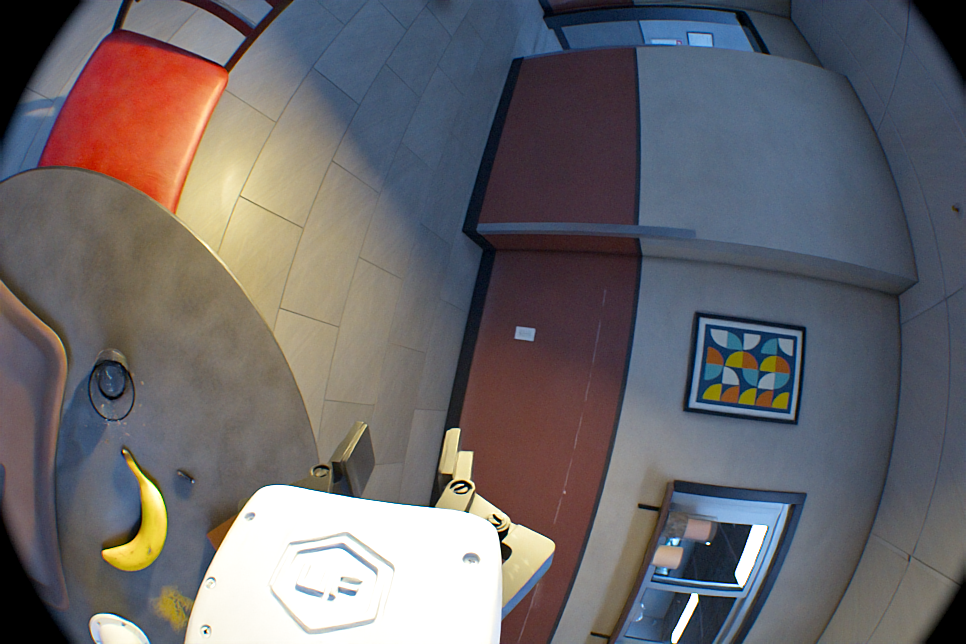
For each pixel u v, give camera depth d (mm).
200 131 434
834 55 1038
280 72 877
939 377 556
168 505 267
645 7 2190
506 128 2135
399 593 78
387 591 78
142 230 235
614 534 1577
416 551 94
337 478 149
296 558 83
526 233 1930
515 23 2264
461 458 173
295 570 78
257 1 630
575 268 2008
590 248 1933
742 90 1443
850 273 1128
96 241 177
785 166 1284
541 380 1955
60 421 131
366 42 1166
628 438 1678
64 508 102
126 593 146
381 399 1658
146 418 256
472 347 2185
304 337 1243
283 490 111
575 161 1850
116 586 135
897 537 542
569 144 1893
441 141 1786
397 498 1806
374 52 1226
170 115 351
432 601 77
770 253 1335
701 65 1593
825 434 1172
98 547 135
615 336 1827
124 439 222
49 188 88
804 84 1218
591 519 1652
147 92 278
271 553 81
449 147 1857
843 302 1237
